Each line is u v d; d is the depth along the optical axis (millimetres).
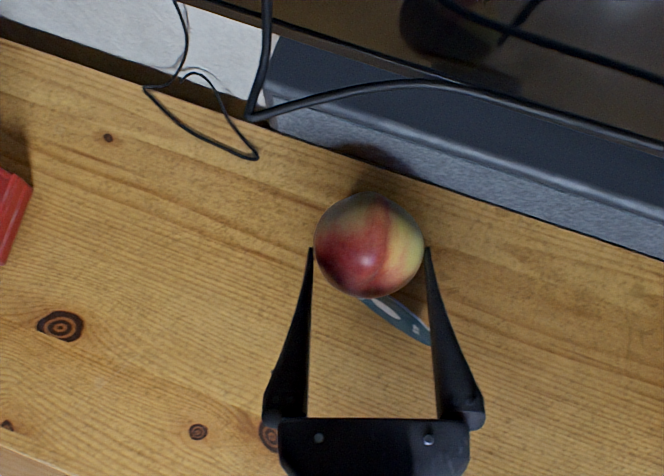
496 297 700
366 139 527
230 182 737
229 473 659
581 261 709
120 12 700
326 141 560
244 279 709
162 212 729
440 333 447
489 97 397
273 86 509
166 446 666
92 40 795
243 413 673
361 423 405
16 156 748
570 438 663
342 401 675
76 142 751
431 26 395
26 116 760
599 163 488
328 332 693
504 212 724
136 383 683
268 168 741
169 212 729
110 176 740
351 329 693
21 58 779
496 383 678
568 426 666
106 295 706
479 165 500
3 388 683
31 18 799
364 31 425
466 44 400
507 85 425
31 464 1165
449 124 497
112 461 664
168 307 702
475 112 499
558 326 692
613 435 663
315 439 399
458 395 418
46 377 685
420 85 401
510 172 496
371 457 392
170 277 710
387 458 391
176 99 764
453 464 390
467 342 689
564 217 534
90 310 702
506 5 355
